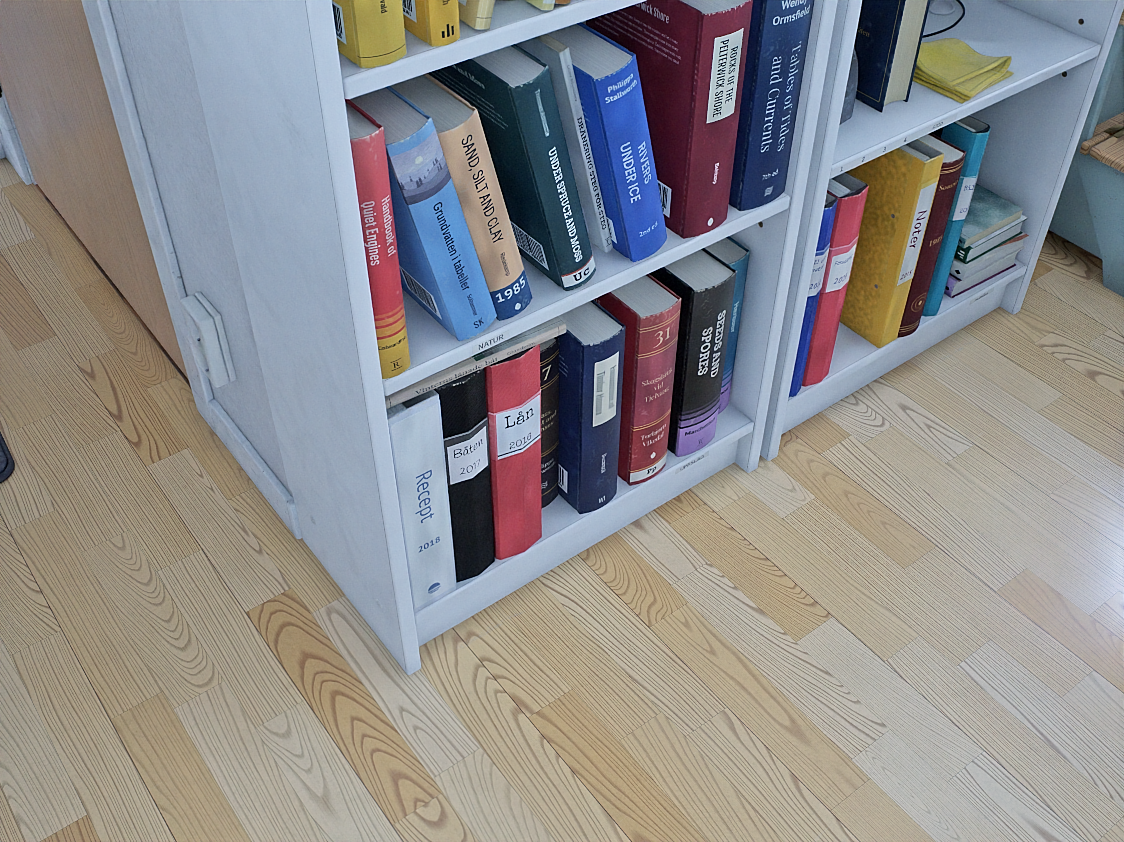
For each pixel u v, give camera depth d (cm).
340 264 100.9
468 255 109.3
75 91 160.1
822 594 151.6
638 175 117.1
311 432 131.5
